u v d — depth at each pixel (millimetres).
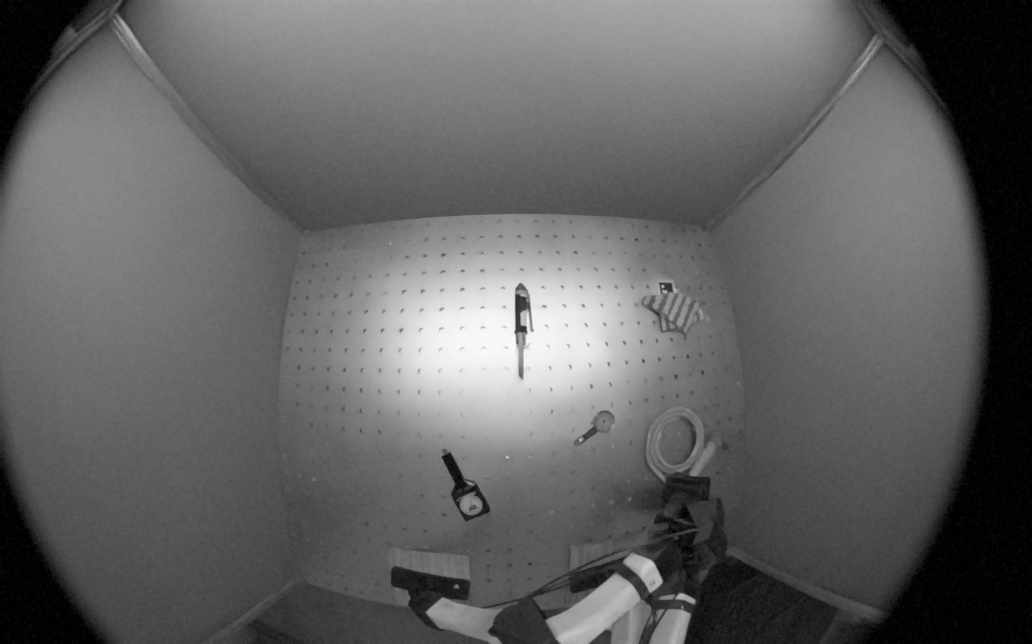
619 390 628
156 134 205
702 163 495
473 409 628
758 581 682
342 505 560
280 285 680
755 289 567
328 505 559
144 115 160
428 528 547
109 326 175
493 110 434
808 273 373
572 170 587
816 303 353
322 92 346
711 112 352
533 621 237
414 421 622
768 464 446
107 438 135
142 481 179
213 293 433
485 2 232
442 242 747
